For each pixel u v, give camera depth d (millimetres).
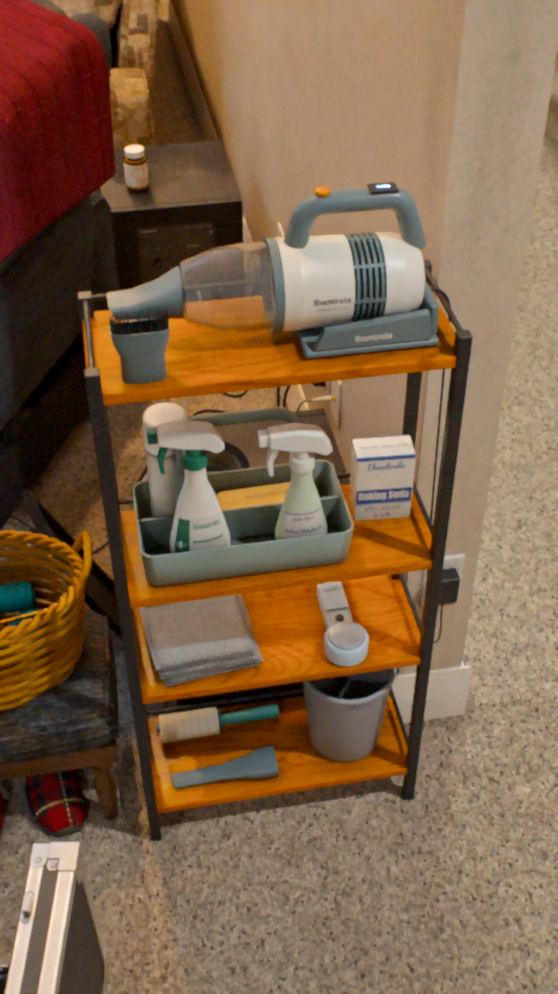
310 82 2191
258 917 1827
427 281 1507
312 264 1329
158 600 1561
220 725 1973
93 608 1923
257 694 2092
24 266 2174
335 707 1830
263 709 1991
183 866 1897
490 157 1409
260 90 2813
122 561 1498
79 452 2749
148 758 1784
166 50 4868
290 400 2838
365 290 1343
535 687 2187
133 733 2107
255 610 1825
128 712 2144
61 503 2605
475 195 1440
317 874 1885
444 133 1410
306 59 2203
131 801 1994
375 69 1700
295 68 2325
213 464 1995
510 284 1538
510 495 2622
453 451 1476
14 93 1905
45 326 2350
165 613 1764
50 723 1724
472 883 1872
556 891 1860
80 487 2649
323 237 1358
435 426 1679
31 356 2328
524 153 1414
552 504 2597
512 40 1316
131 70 3253
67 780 1968
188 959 1774
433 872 1887
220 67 3549
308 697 1872
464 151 1397
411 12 1486
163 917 1828
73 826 1937
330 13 1951
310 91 2202
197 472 1476
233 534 1633
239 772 1910
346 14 1838
